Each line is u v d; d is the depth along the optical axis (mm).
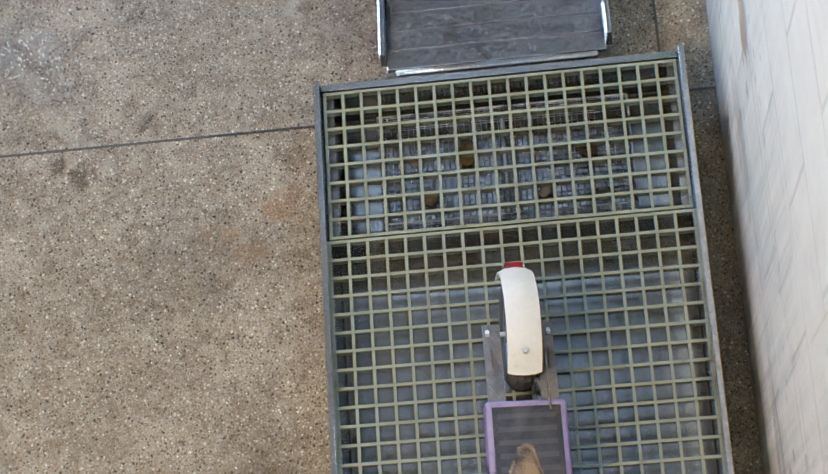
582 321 3410
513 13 3472
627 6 3647
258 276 3561
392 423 3211
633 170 3390
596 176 3311
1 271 3630
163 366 3526
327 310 3265
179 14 3763
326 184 3391
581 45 3406
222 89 3697
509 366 3019
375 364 3249
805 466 2715
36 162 3696
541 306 3429
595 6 3455
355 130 3409
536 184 3320
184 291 3569
